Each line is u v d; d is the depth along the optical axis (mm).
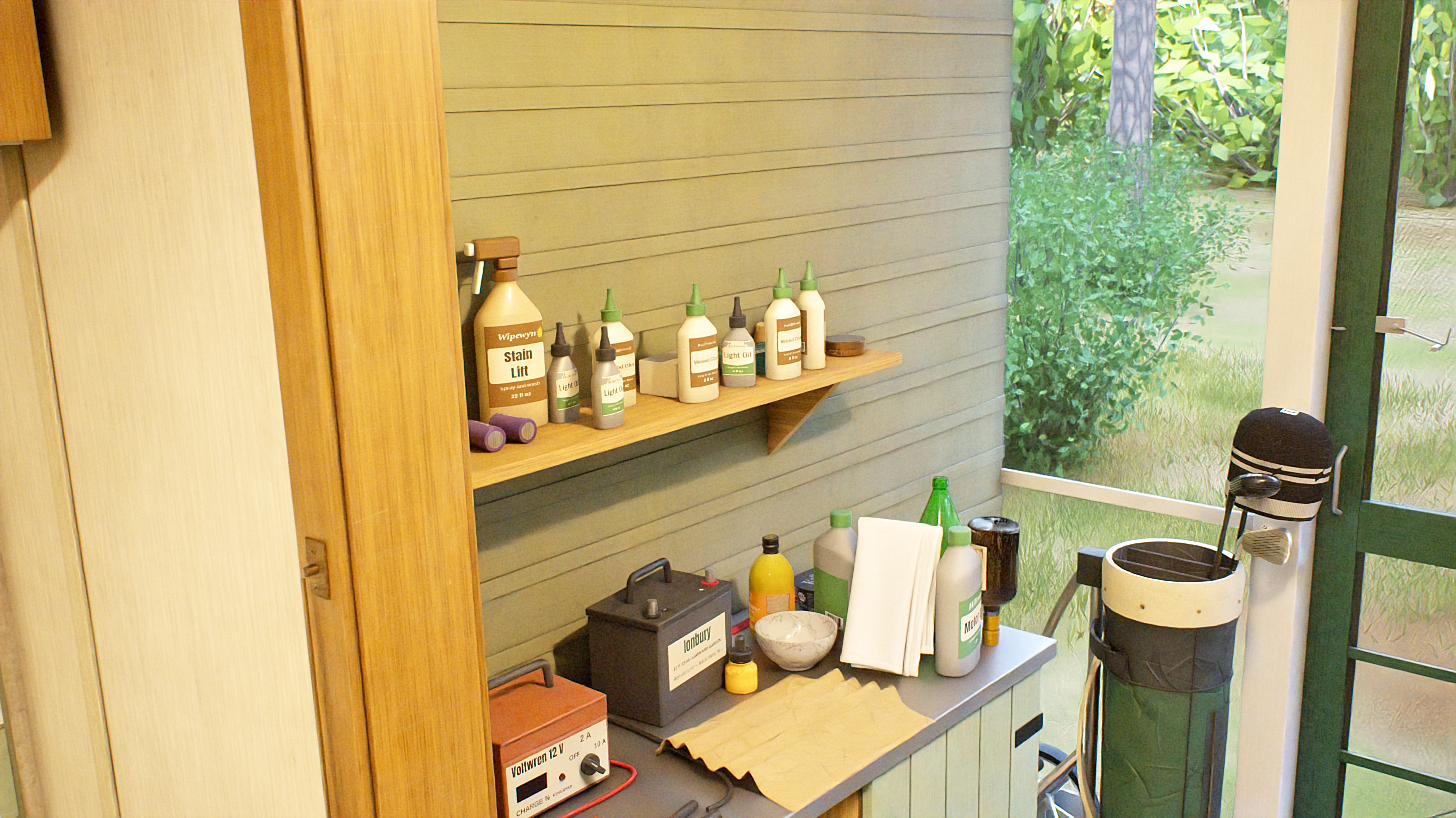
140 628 1231
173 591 1169
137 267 1094
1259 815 2704
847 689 2009
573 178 1955
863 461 2622
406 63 934
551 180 1924
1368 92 2396
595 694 1773
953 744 2022
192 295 1042
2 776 1458
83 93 1097
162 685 1223
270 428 1003
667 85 2074
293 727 1072
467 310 1847
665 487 2201
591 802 1740
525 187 1890
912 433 2735
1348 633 2609
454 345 1005
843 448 2565
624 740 1918
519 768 1671
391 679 997
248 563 1068
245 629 1093
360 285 931
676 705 1976
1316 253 2419
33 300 1231
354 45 902
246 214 966
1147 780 2430
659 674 1932
